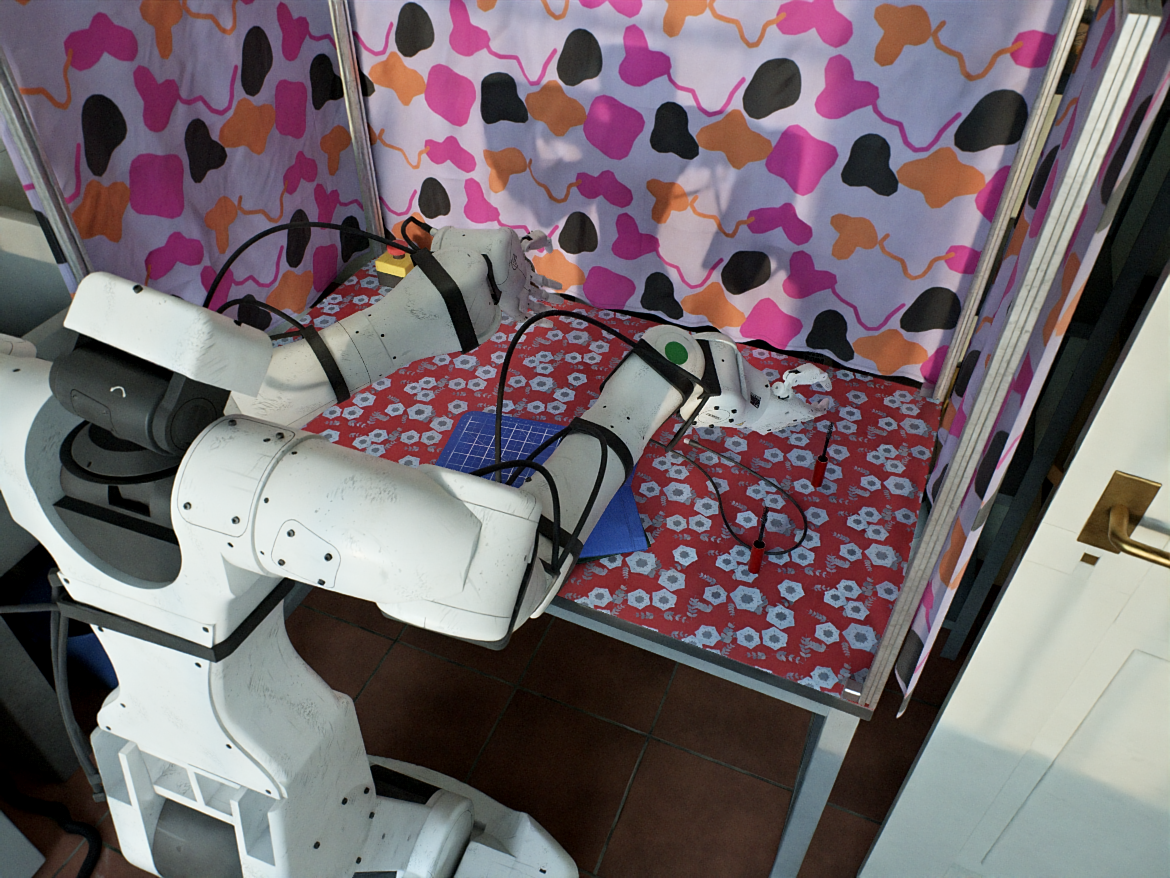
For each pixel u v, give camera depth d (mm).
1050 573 983
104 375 592
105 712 777
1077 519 926
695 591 1186
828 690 1075
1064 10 1107
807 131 1334
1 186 1802
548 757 1783
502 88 1503
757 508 1300
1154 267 1601
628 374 988
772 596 1180
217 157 1400
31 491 629
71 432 633
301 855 802
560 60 1435
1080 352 1752
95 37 1144
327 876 867
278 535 564
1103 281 1475
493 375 1532
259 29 1392
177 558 624
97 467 596
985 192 1287
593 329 1636
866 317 1481
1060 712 1114
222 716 718
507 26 1438
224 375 595
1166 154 1483
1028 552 980
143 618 668
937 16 1172
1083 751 1129
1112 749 1103
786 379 1138
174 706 726
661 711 1861
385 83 1610
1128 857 1208
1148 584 933
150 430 576
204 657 663
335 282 2453
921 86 1232
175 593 634
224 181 1427
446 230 1082
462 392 1497
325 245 1702
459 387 1507
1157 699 1024
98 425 610
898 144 1291
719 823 1685
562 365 1554
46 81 1089
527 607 707
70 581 677
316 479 567
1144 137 596
